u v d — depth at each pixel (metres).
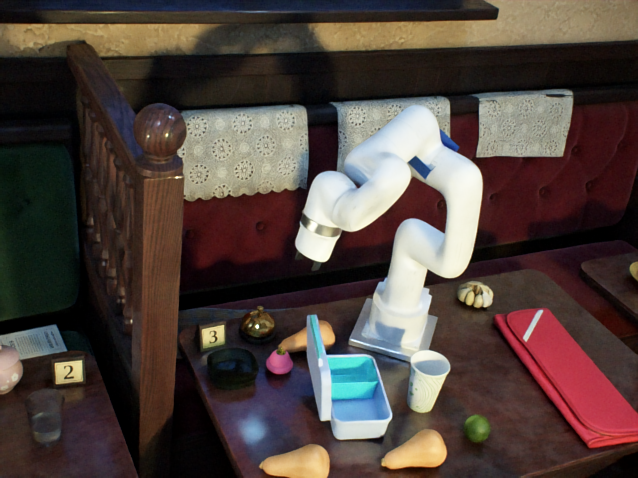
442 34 2.312
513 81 2.511
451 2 2.180
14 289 1.991
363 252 2.412
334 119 2.201
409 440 1.526
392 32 2.238
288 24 2.092
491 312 1.991
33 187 1.910
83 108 1.973
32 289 2.012
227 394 1.630
